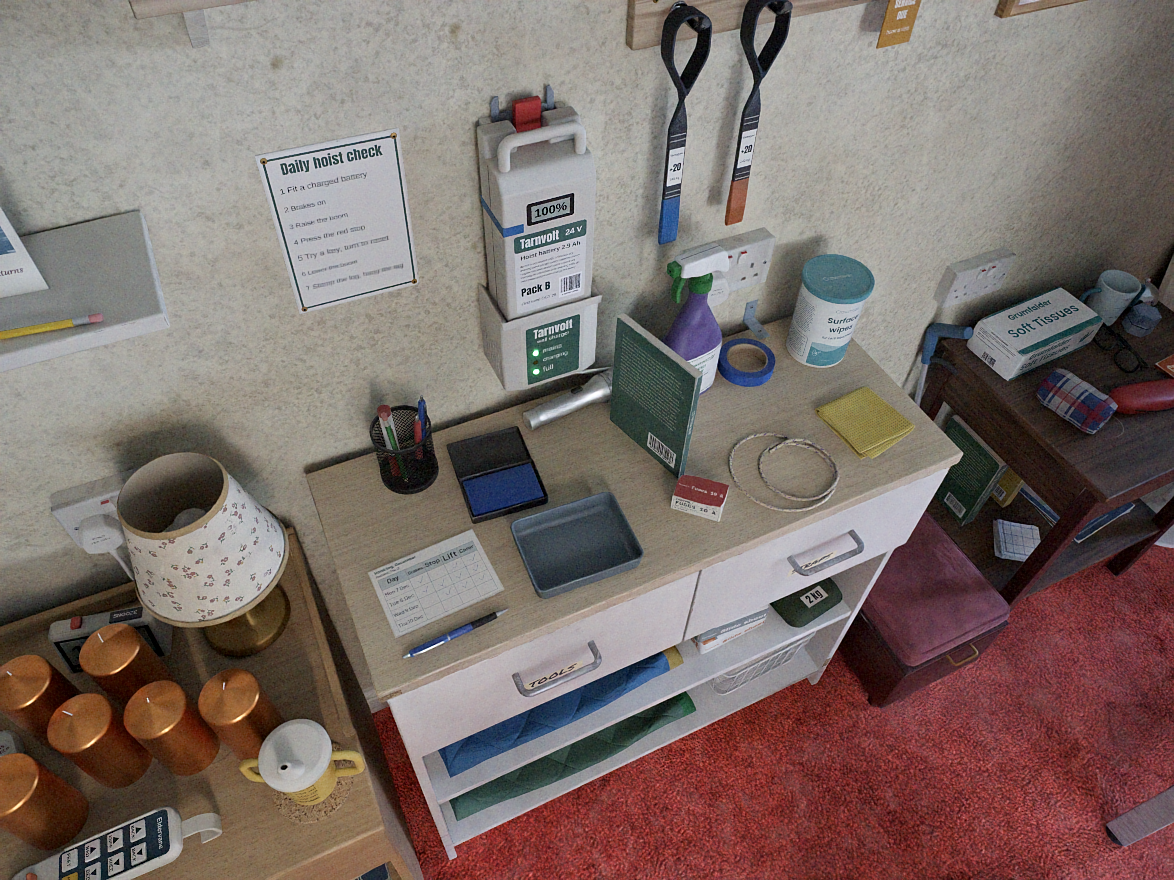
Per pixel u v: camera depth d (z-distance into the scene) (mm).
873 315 1590
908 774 1777
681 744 1808
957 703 1880
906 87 1194
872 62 1133
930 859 1672
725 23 968
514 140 899
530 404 1289
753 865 1658
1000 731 1841
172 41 753
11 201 790
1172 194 1758
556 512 1135
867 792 1752
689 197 1164
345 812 1027
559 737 1467
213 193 868
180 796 1035
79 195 812
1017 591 1767
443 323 1134
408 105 892
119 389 988
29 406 952
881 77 1159
